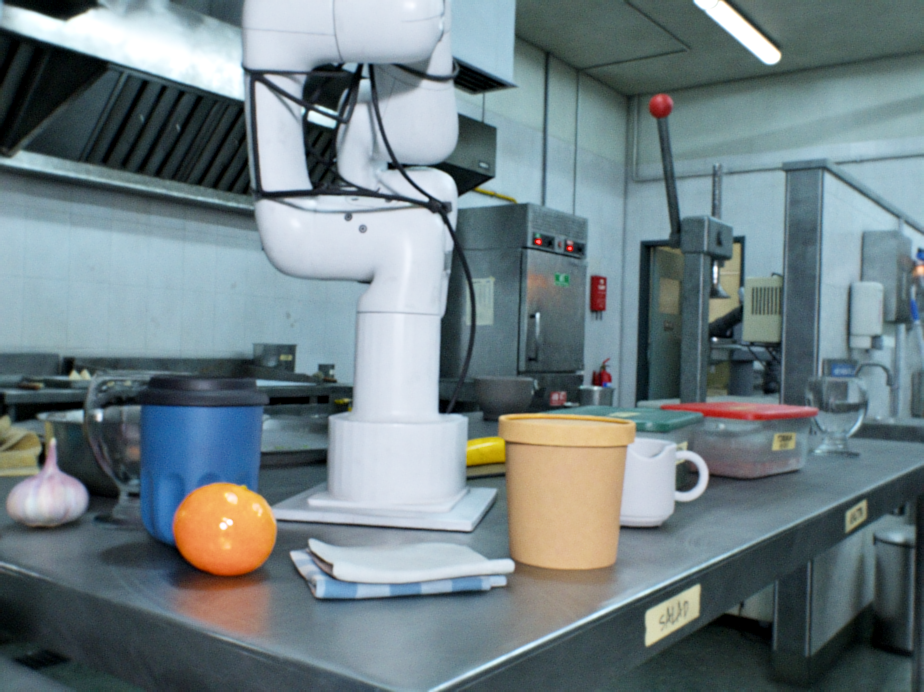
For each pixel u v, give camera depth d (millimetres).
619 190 8285
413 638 471
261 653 448
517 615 517
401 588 544
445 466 812
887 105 7047
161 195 4230
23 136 3489
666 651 3192
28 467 1021
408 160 919
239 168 4381
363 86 908
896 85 7011
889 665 3118
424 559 611
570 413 1005
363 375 820
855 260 3246
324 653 443
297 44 764
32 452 1037
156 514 634
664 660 3097
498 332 5712
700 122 7954
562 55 7264
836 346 3058
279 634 470
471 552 641
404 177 879
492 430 1698
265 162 796
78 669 2843
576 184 7598
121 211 4199
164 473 631
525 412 2051
